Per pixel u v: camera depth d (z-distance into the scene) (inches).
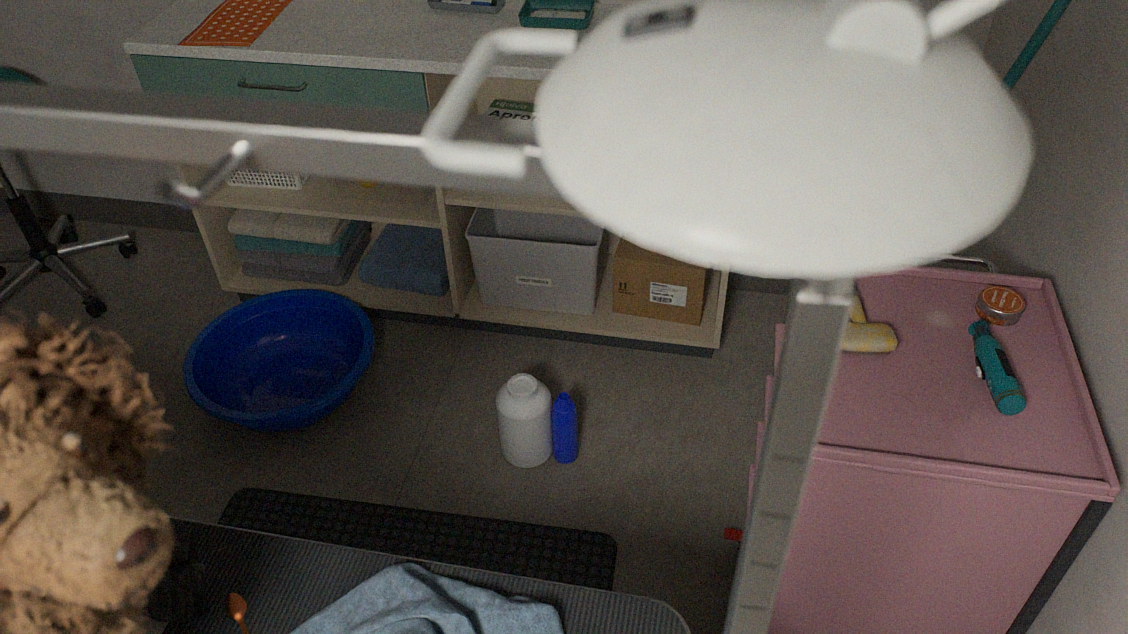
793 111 10.79
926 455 44.82
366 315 94.27
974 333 50.98
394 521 80.74
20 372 17.80
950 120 10.82
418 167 14.56
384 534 79.70
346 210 91.58
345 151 14.64
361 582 39.48
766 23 12.14
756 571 20.41
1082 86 56.28
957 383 48.54
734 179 10.56
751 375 93.95
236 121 14.83
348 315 95.94
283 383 94.92
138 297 106.92
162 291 107.66
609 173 11.30
